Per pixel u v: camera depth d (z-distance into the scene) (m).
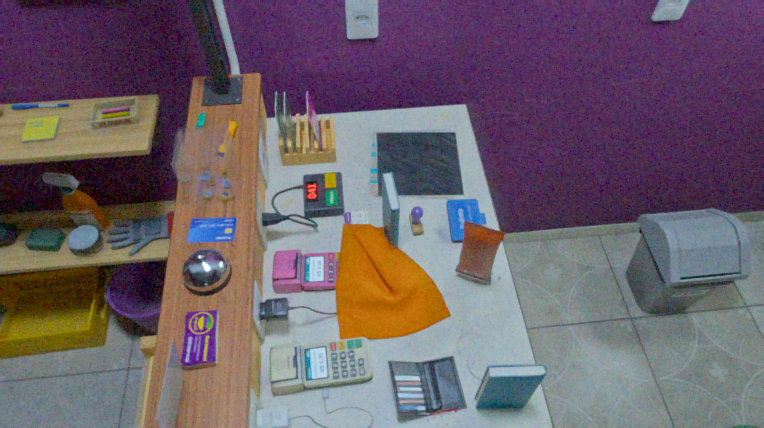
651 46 1.564
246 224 1.076
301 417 1.011
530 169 1.950
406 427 1.003
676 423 1.908
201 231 1.064
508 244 2.325
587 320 2.128
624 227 2.323
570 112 1.741
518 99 1.671
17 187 1.736
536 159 1.909
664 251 1.876
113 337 2.064
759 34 1.572
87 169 1.707
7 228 1.720
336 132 1.427
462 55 1.515
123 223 1.787
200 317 0.944
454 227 1.241
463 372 1.064
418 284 1.153
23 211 1.830
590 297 2.185
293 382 1.007
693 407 1.940
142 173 1.748
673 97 1.739
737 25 1.537
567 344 2.070
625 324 2.120
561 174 1.993
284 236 1.239
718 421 1.913
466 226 1.039
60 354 2.024
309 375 1.030
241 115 1.248
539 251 2.306
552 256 2.293
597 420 1.910
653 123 1.827
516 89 1.638
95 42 1.359
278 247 1.222
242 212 1.093
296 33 1.401
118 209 1.840
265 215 1.176
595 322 2.124
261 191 1.254
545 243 2.330
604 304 2.168
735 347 2.071
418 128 1.438
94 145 1.391
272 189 1.316
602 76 1.634
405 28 1.425
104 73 1.433
